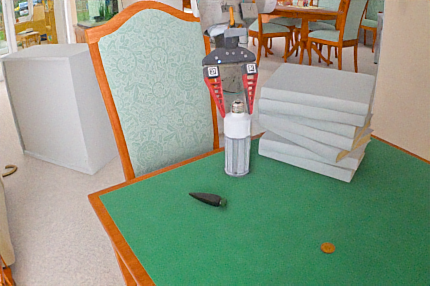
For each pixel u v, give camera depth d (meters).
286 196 0.674
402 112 1.090
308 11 3.521
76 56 1.726
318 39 3.678
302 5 3.940
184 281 0.488
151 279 0.492
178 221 0.615
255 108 1.575
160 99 1.088
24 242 1.462
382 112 1.165
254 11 0.674
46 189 1.881
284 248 0.545
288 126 0.747
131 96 1.033
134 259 0.530
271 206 0.647
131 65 1.019
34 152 2.242
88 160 1.974
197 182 0.728
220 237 0.575
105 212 0.640
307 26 4.007
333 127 0.680
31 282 1.238
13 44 4.155
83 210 1.713
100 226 1.602
